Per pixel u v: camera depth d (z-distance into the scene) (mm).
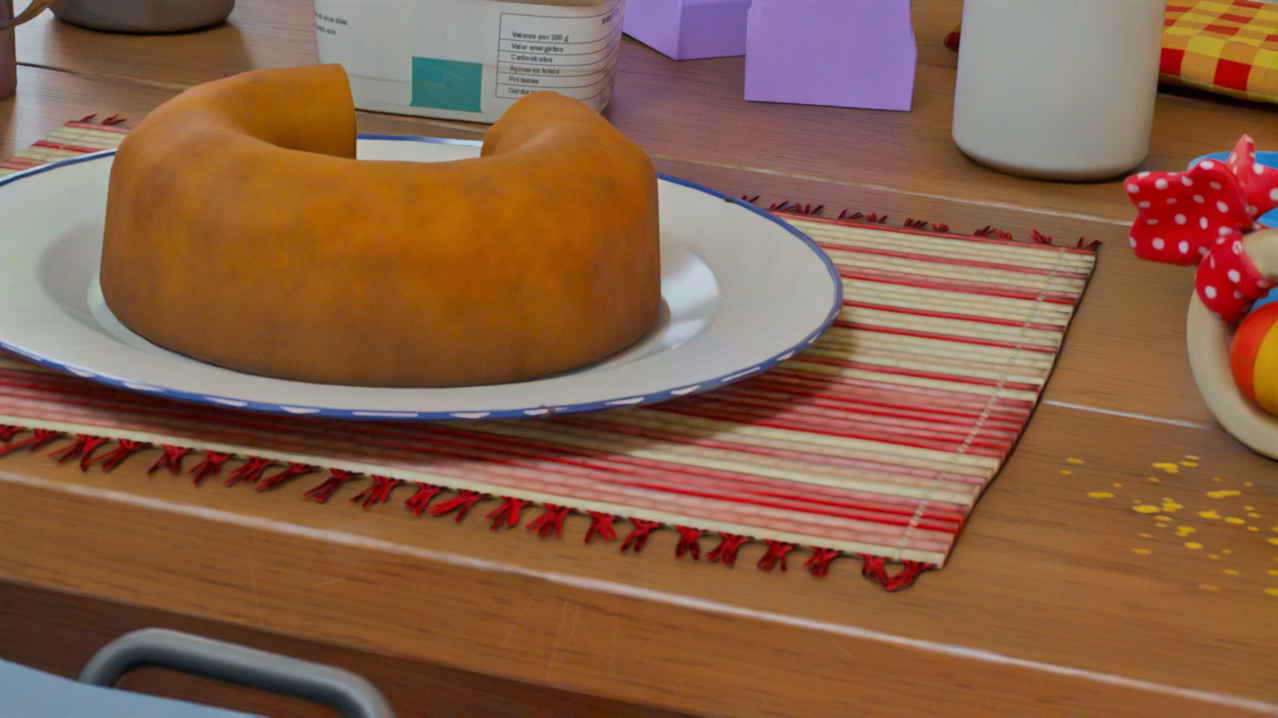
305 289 954
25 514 904
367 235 951
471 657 873
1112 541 905
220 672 712
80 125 1242
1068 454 971
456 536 879
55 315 982
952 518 904
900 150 1297
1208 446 985
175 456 919
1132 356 1064
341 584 879
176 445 926
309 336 957
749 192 1224
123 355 948
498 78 1286
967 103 1272
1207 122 1373
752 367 957
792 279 1055
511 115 1055
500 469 919
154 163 987
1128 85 1253
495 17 1277
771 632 843
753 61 1352
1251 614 861
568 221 975
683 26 1413
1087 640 838
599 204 990
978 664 827
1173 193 970
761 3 1344
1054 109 1249
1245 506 938
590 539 883
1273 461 976
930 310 1085
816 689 844
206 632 961
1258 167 966
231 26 1429
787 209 1200
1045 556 891
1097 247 1183
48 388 959
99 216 1086
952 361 1036
